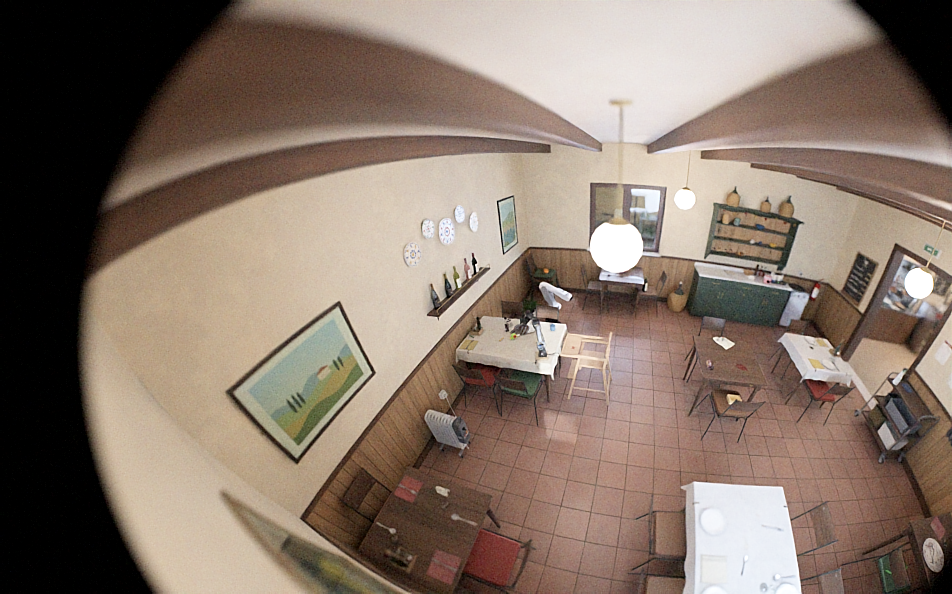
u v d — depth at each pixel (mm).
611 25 318
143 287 494
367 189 1724
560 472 2733
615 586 1778
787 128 386
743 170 3532
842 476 2056
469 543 1566
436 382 3056
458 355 3359
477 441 3094
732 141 780
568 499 2484
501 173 3844
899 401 2012
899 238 2122
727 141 810
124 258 382
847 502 1802
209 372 859
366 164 1155
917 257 1824
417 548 1514
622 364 4036
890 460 1945
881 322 3648
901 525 1301
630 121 1521
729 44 303
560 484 2622
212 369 876
